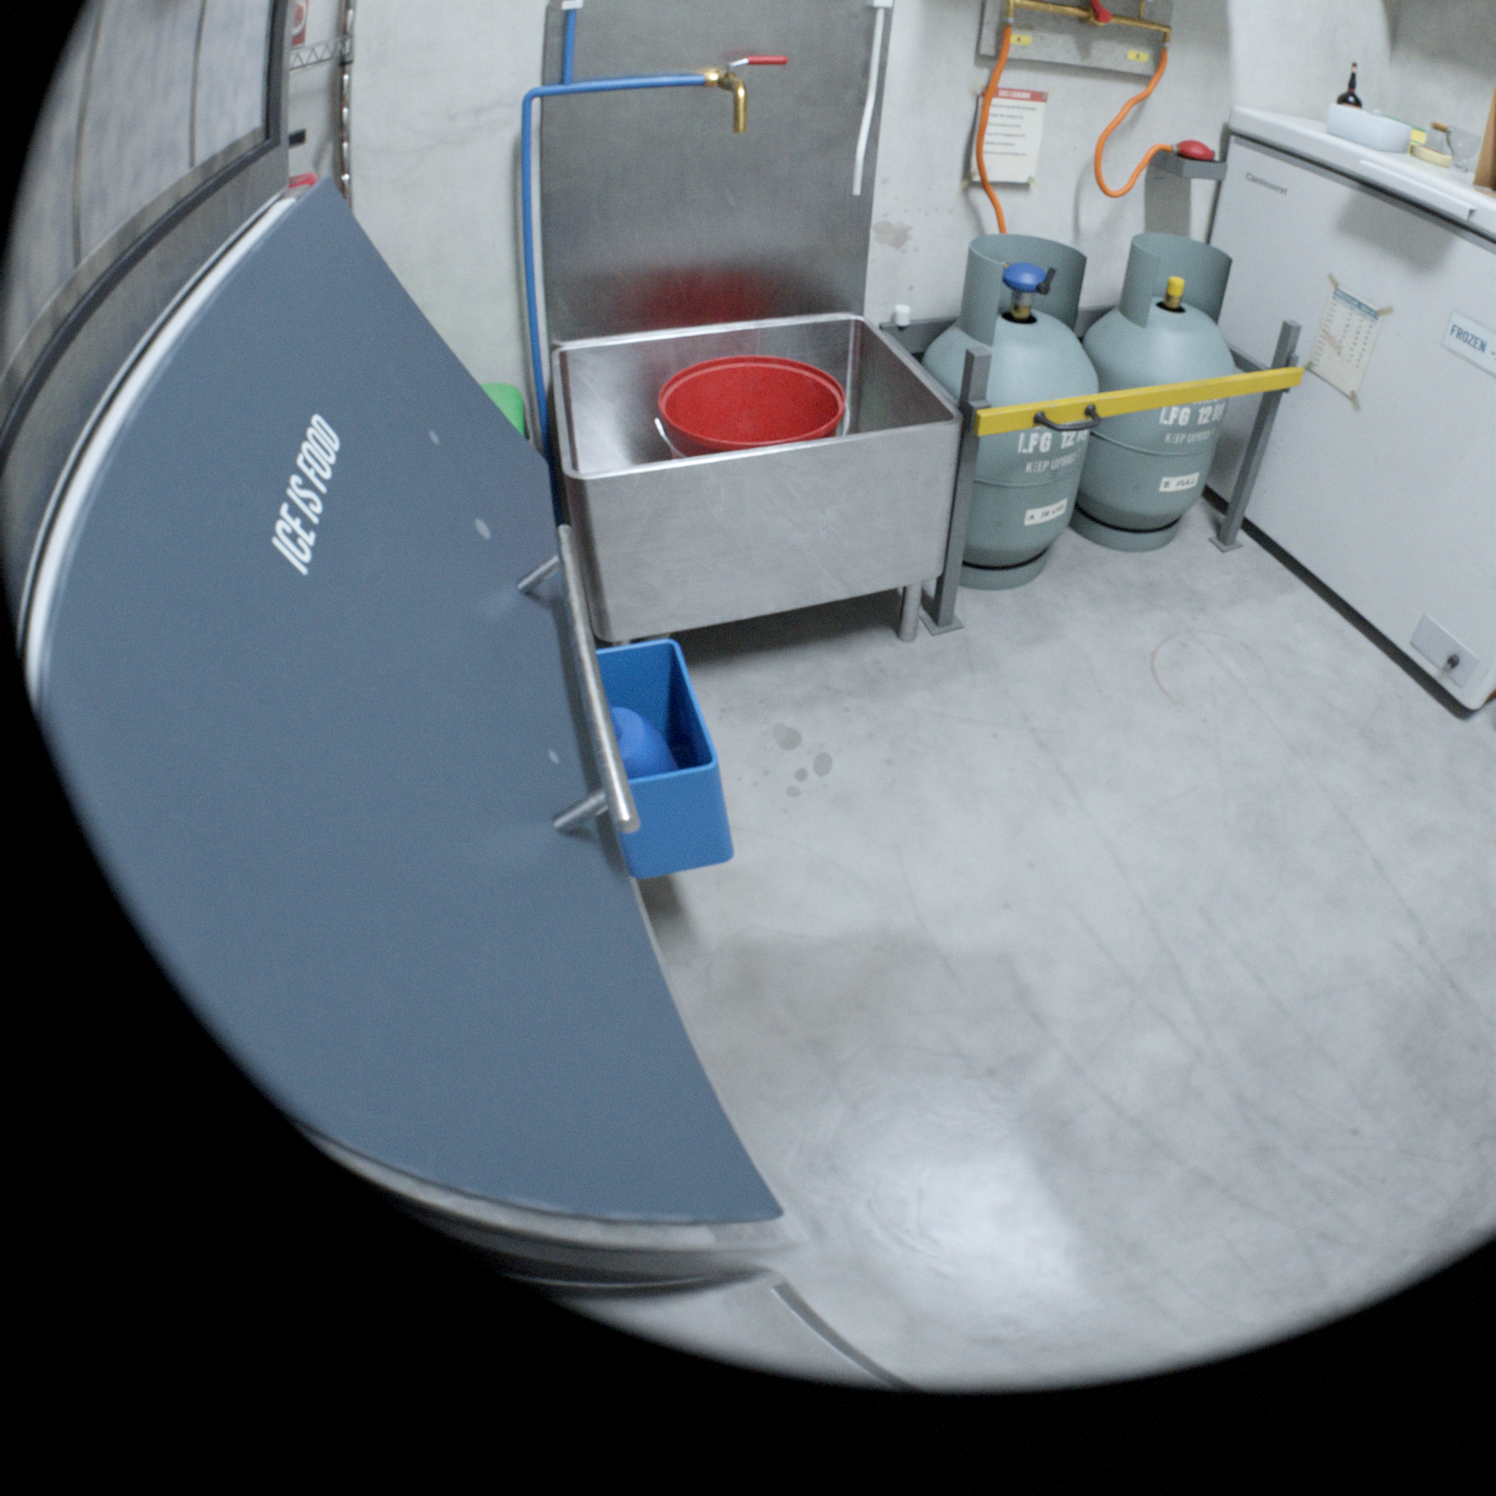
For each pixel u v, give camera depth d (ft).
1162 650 4.577
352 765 0.629
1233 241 5.417
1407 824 3.427
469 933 0.616
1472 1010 2.301
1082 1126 2.065
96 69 0.266
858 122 4.183
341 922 0.435
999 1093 2.206
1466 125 5.334
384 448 1.144
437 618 1.027
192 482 0.568
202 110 0.696
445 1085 0.371
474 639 1.102
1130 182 4.896
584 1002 0.698
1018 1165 1.892
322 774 0.566
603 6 3.261
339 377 1.086
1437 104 5.535
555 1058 0.559
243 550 0.628
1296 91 5.519
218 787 0.382
